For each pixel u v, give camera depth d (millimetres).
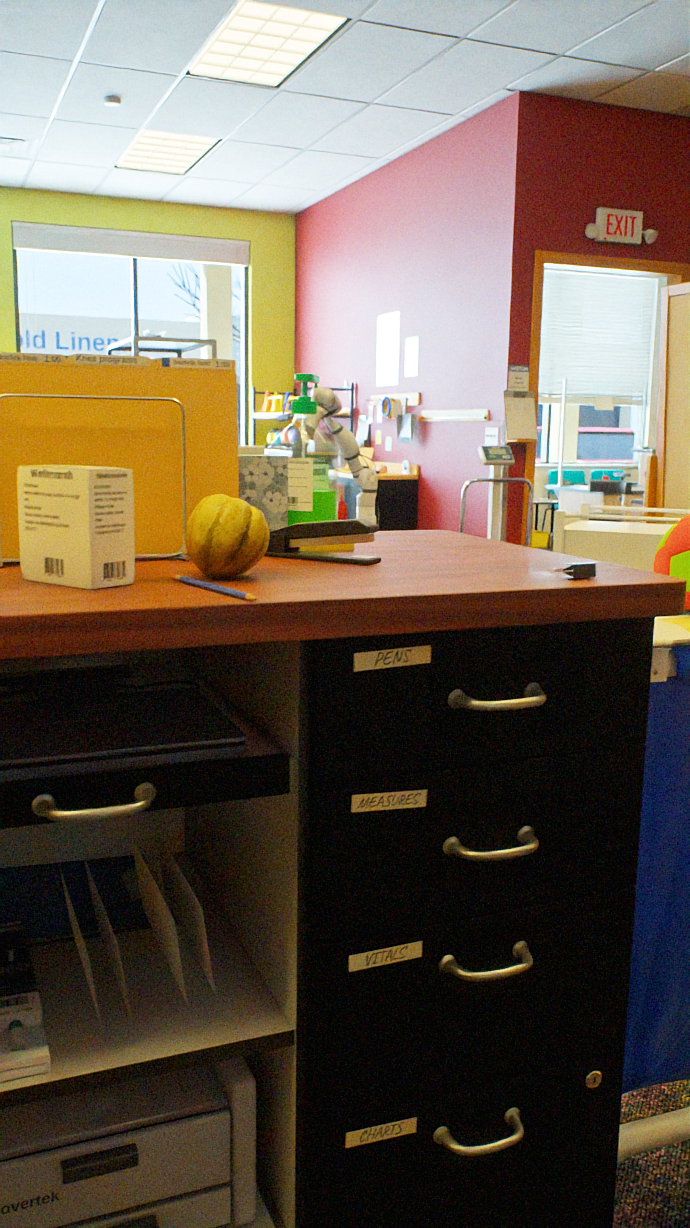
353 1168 1174
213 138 7459
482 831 1163
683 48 5556
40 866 1521
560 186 6506
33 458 1217
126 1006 1134
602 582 1155
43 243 9246
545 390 11444
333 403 4835
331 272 9248
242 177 8574
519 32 5366
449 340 7274
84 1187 1113
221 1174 1174
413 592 1064
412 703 1101
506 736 1153
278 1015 1170
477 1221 1256
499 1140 1196
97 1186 1119
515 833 1180
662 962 1560
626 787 1229
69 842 1546
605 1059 1290
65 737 1063
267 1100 1259
